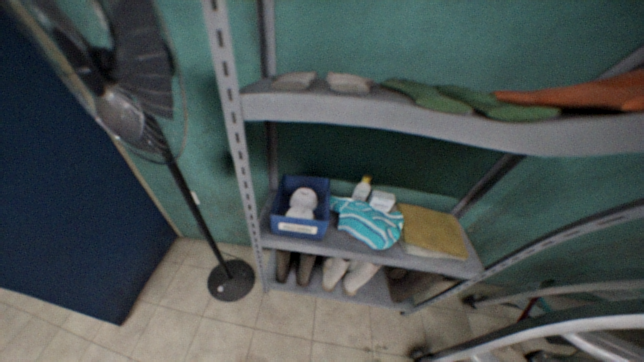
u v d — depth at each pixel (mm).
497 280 951
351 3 303
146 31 193
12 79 418
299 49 386
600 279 424
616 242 591
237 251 1237
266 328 926
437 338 849
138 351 863
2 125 412
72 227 635
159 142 398
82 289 709
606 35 296
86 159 634
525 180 487
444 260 542
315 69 417
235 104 283
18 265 483
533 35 296
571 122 198
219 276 1086
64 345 871
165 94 250
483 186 543
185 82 492
